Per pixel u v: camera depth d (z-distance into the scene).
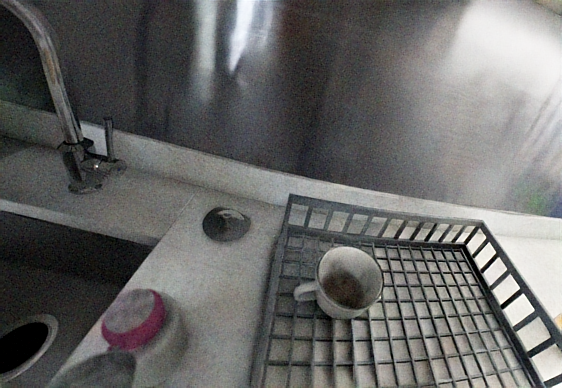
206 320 0.224
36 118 0.310
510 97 0.373
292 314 0.257
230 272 0.284
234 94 0.336
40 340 0.239
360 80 0.344
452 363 0.254
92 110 0.323
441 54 0.333
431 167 0.426
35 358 0.223
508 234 0.542
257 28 0.298
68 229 0.267
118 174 0.303
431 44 0.326
